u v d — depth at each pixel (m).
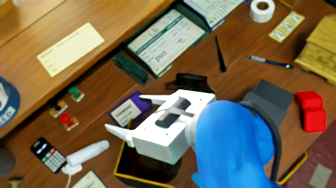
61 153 0.893
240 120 0.375
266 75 0.935
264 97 0.781
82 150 0.837
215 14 1.029
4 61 0.726
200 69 0.967
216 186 0.356
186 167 0.843
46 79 0.692
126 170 0.801
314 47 0.835
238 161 0.352
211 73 0.957
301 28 0.991
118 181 0.847
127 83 0.973
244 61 0.963
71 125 0.911
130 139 0.510
